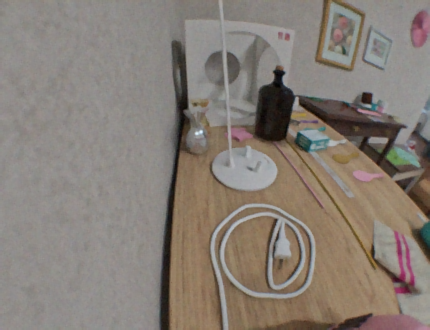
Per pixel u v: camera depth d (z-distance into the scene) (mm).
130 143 160
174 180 429
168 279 247
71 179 72
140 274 145
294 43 711
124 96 142
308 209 282
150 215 210
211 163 386
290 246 226
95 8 70
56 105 59
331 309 147
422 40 579
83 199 81
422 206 1117
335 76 840
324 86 883
